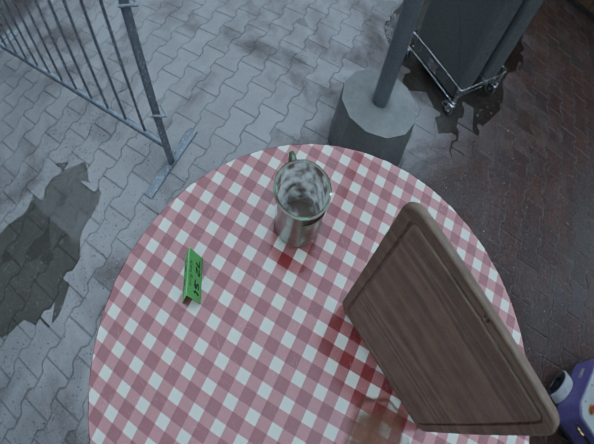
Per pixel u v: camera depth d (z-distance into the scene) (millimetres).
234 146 1867
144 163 1786
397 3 2515
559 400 1380
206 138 1873
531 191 1950
